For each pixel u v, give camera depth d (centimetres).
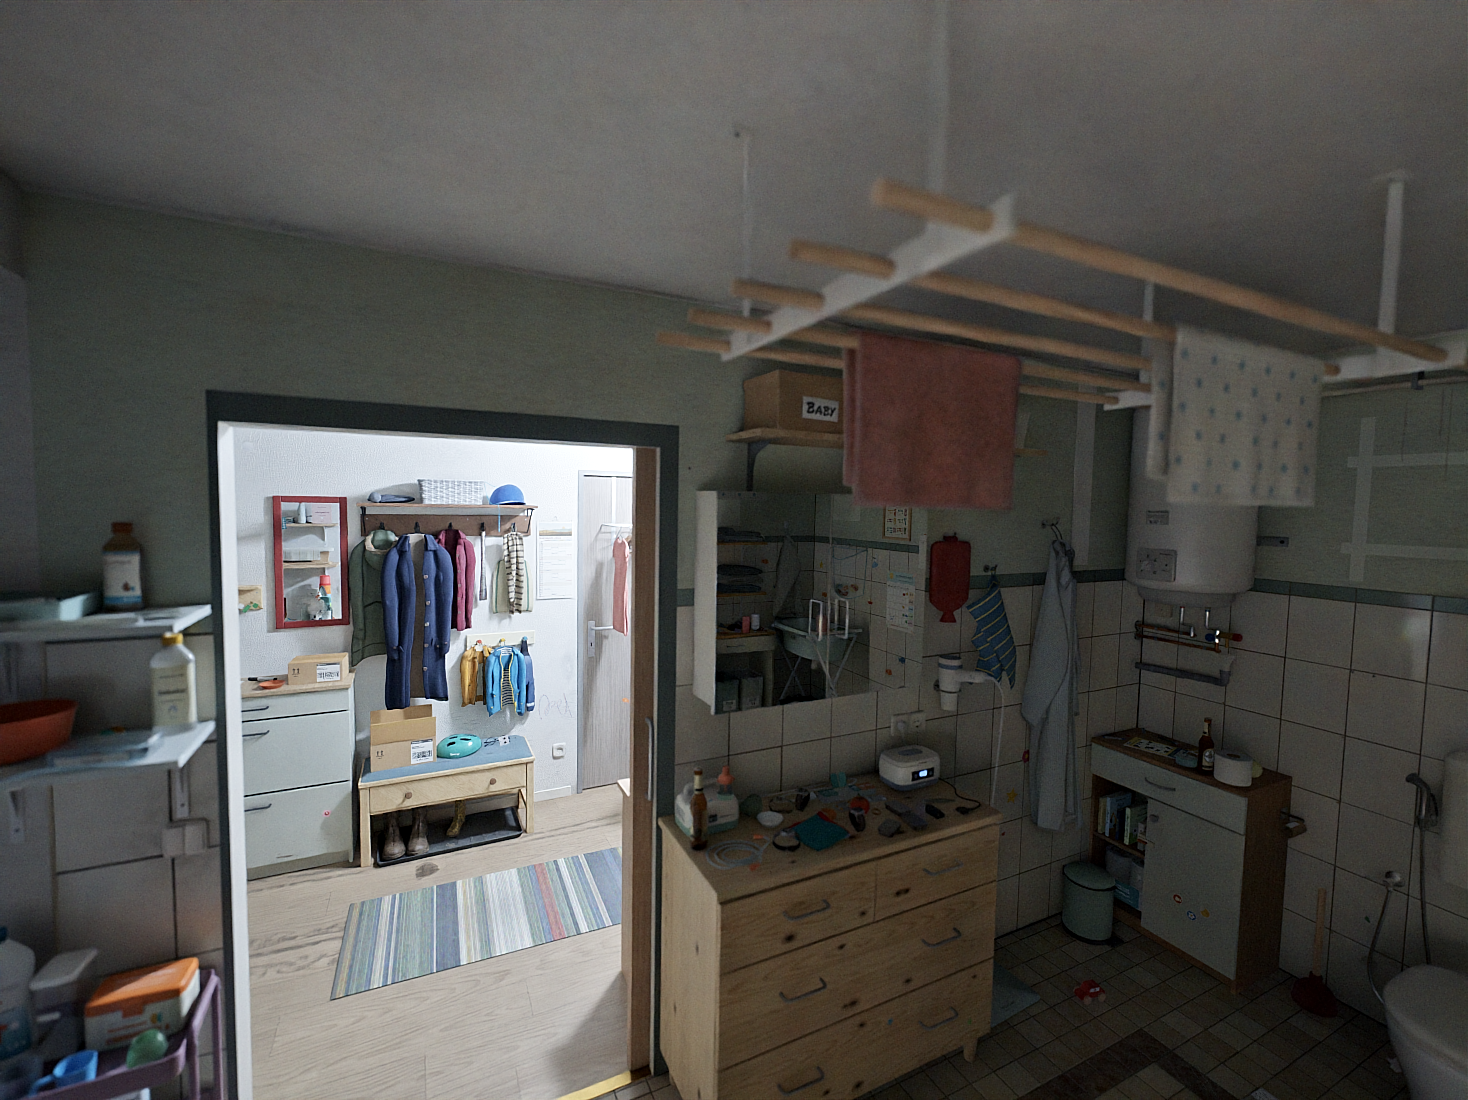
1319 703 249.2
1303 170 116.9
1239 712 273.5
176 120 107.9
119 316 138.5
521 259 167.6
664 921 201.0
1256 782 250.5
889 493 115.1
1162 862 269.0
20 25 86.5
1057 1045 222.4
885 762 226.3
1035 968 259.4
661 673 199.4
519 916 284.9
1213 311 200.2
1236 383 110.2
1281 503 119.6
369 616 342.0
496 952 262.1
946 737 256.0
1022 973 256.5
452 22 84.4
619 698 418.0
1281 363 115.8
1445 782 209.2
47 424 134.5
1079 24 82.7
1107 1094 204.1
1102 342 239.8
